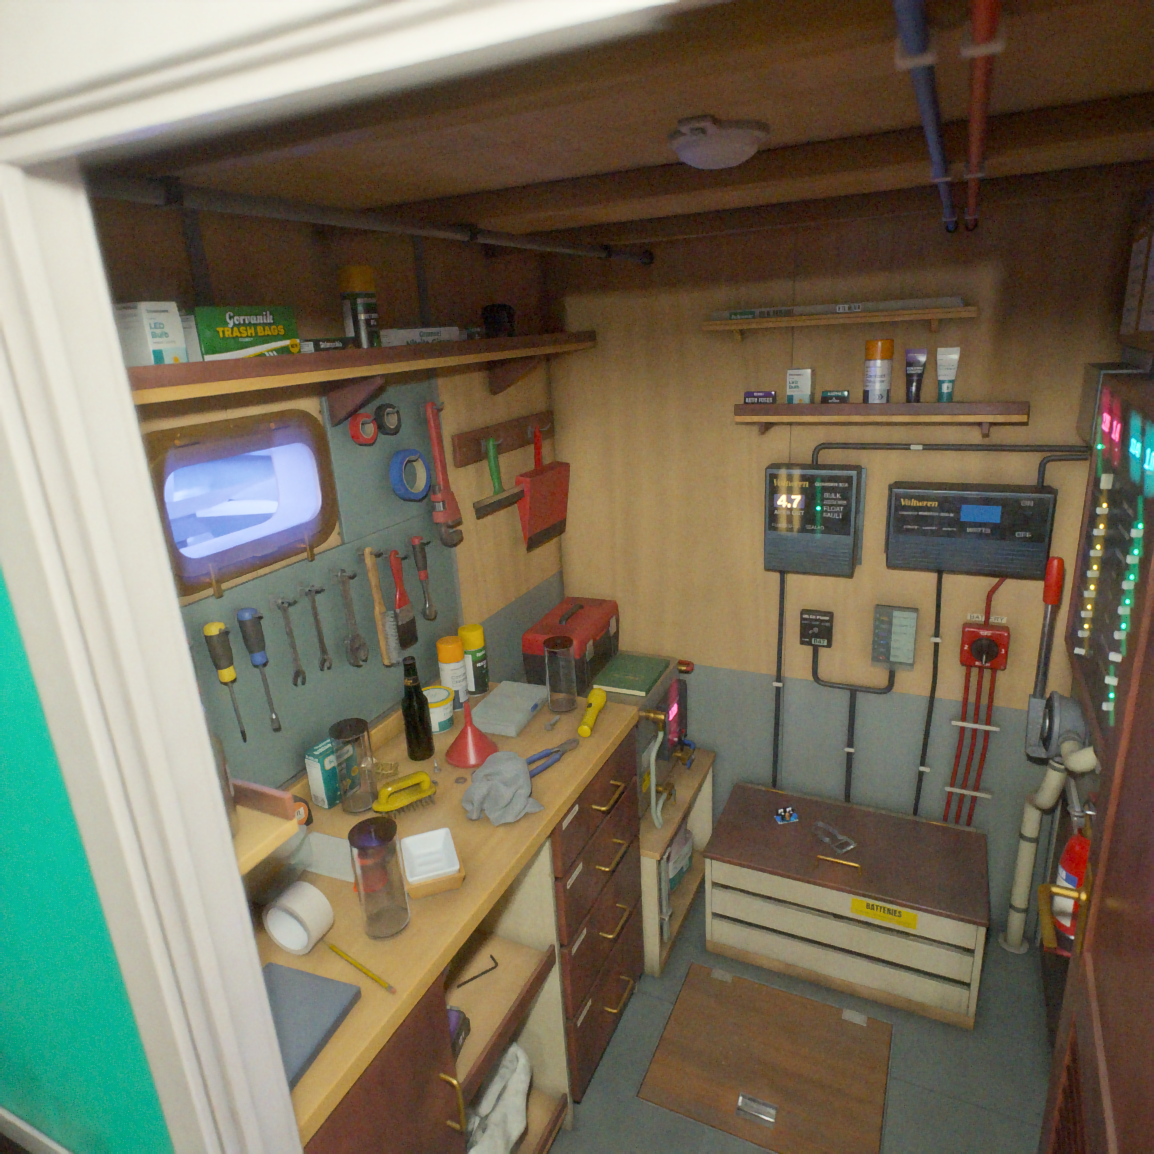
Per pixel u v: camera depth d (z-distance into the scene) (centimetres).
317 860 137.3
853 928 201.9
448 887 127.5
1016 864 212.3
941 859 205.9
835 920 204.0
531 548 225.0
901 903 192.4
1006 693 206.3
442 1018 119.7
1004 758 211.5
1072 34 69.1
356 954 116.3
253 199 93.9
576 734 175.0
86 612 52.2
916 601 209.2
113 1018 69.2
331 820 149.0
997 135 98.3
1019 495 182.1
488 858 135.7
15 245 45.5
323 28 31.6
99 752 54.3
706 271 207.2
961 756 216.5
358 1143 103.3
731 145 94.6
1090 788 165.8
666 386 221.4
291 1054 98.6
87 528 50.8
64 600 51.2
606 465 236.9
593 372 229.7
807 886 204.1
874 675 220.3
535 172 116.8
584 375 231.2
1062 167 140.9
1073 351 177.5
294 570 147.7
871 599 214.3
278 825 78.9
